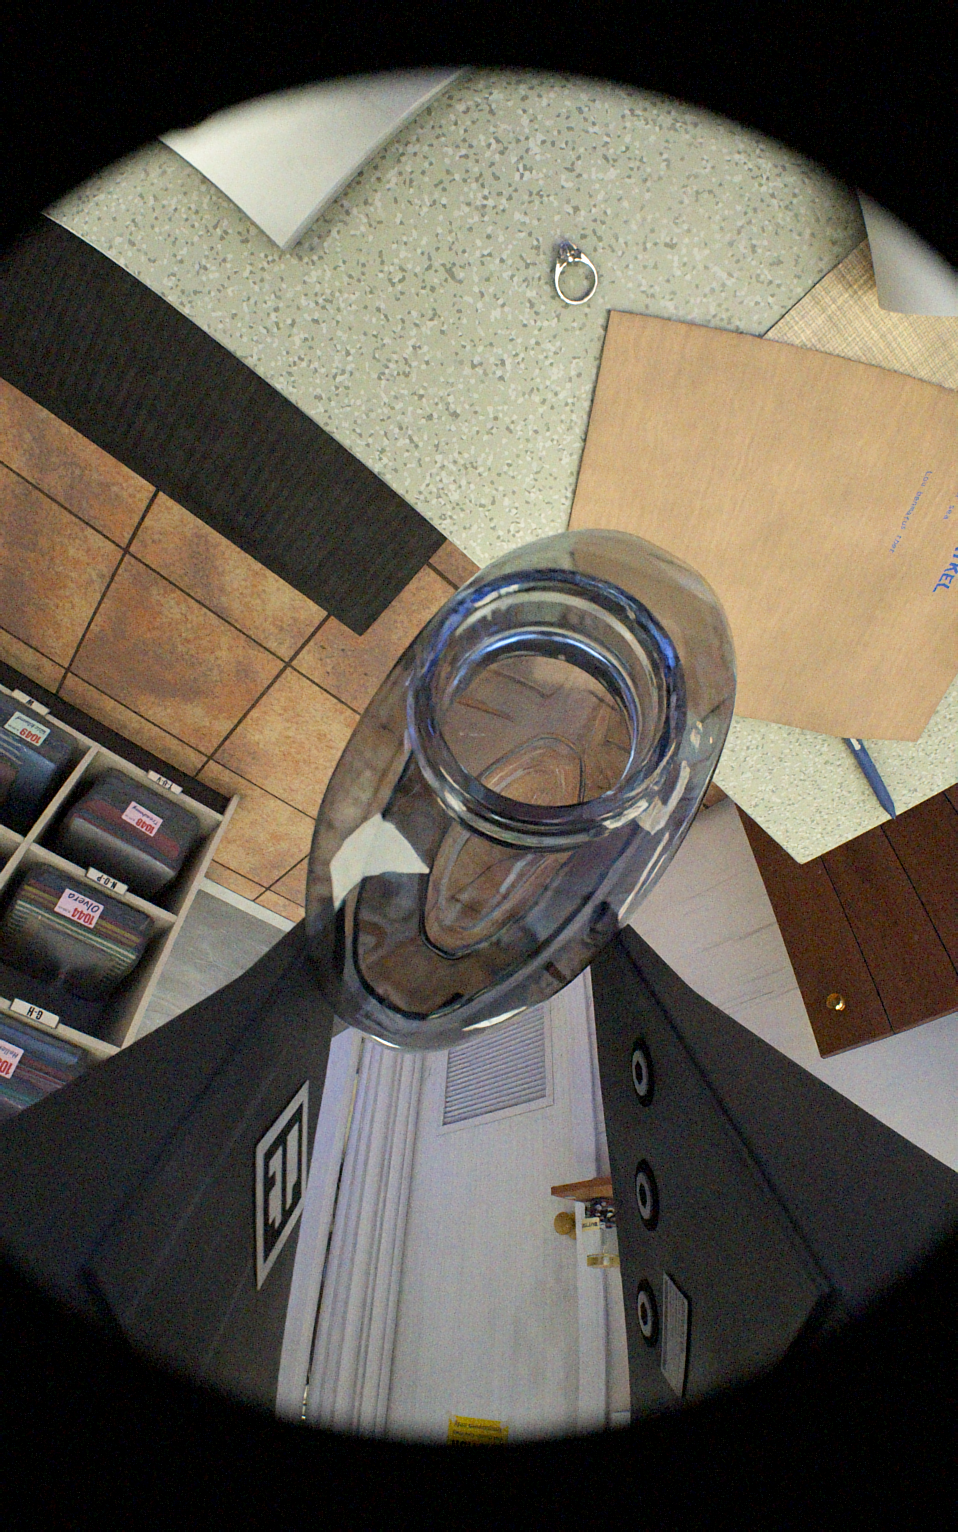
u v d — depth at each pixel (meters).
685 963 1.502
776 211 0.222
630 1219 0.074
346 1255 1.678
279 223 0.229
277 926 2.286
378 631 1.405
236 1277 0.057
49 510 1.237
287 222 0.229
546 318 0.262
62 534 1.275
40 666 1.526
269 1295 0.066
